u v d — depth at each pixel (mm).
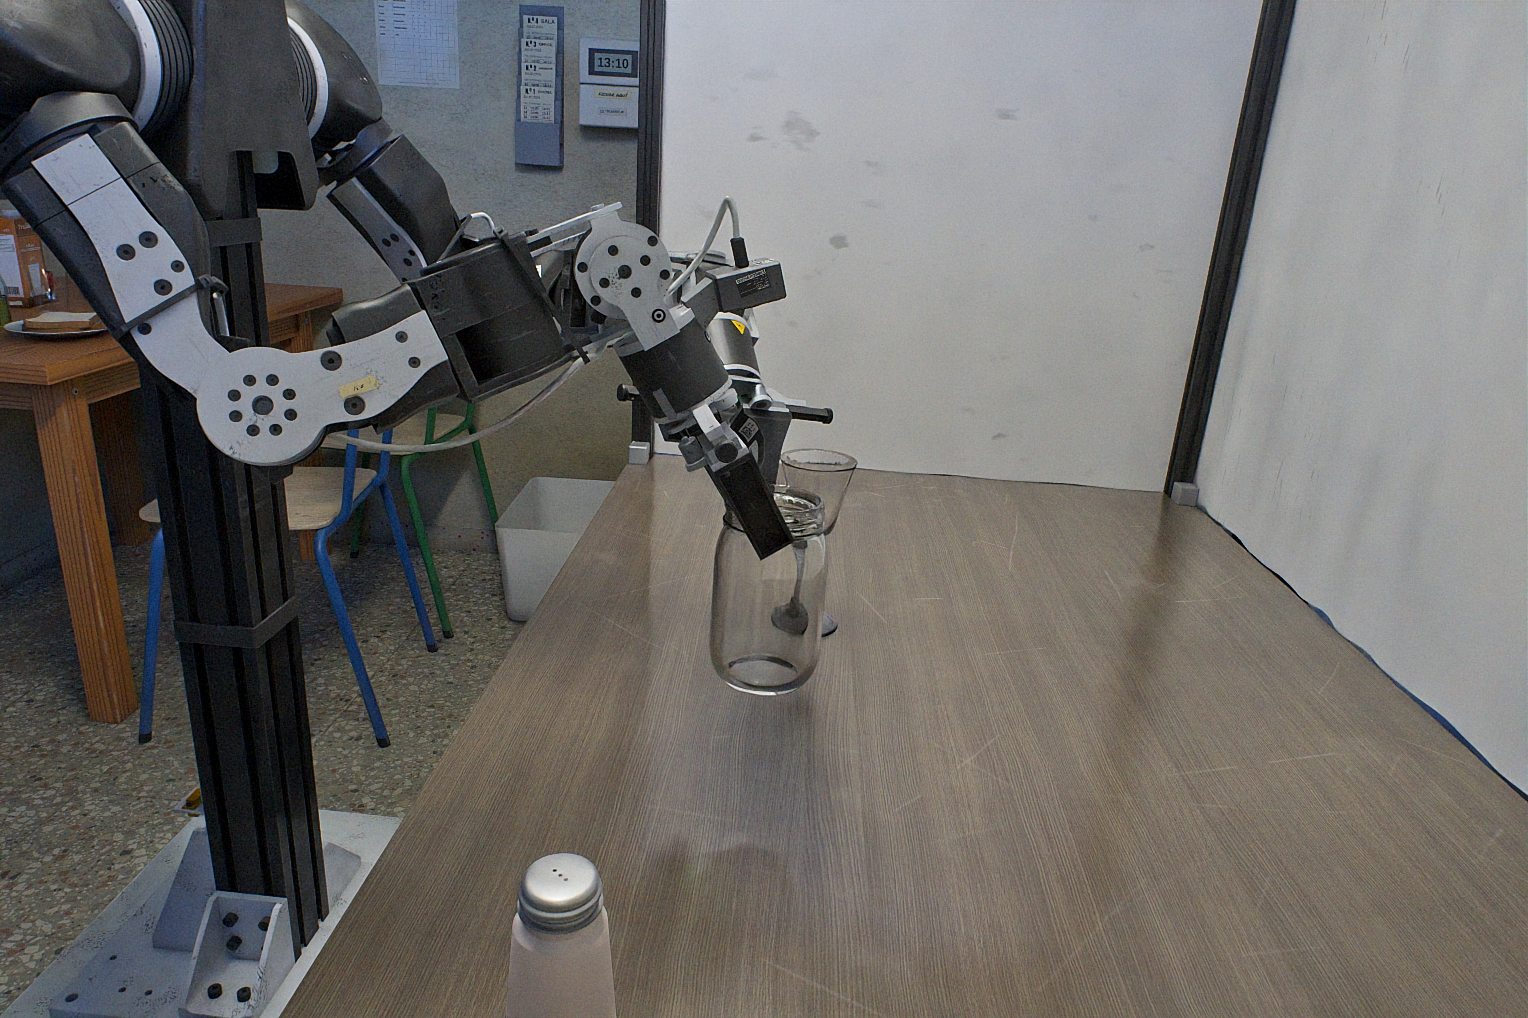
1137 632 1018
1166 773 775
